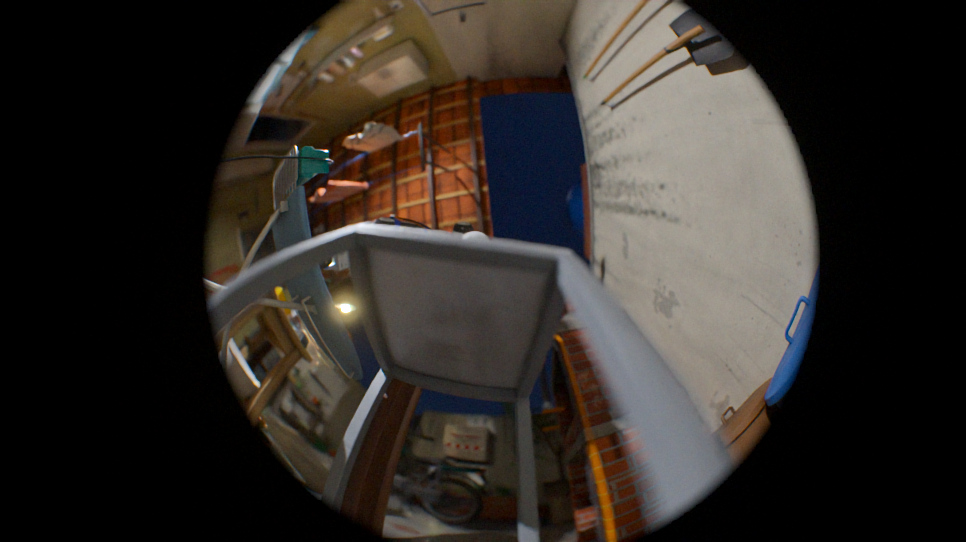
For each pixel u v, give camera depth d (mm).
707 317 415
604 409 543
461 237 263
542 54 1188
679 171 498
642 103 540
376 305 303
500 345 329
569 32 695
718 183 313
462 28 674
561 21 607
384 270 278
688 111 309
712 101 172
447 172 1804
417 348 337
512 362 346
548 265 247
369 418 209
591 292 151
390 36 468
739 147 162
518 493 134
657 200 695
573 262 227
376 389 276
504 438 2220
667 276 689
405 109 1664
